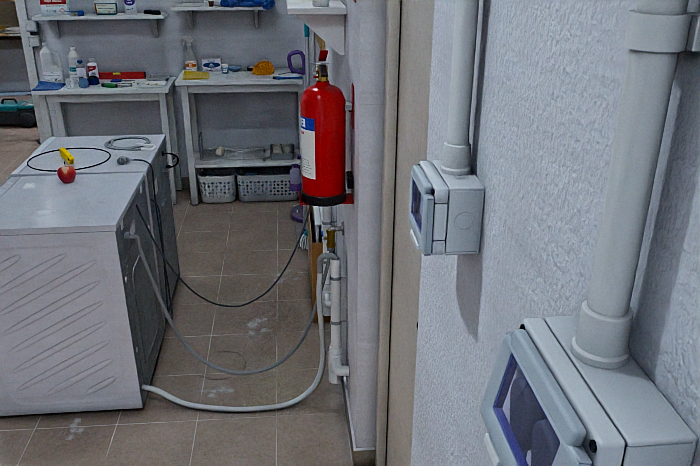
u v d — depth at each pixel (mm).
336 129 2186
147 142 3473
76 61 4754
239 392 2998
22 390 2785
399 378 2137
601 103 473
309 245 3744
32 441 2704
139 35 4869
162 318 3370
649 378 420
